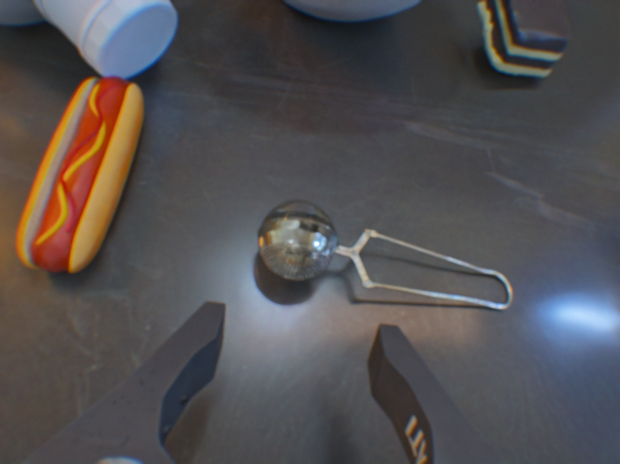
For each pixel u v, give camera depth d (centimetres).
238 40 37.2
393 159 33.8
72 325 23.9
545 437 25.6
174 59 34.8
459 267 30.2
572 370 28.0
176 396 15.1
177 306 25.4
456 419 15.0
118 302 25.0
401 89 37.9
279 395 24.1
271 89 35.1
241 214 29.1
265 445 22.8
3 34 32.9
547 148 37.6
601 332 29.7
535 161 36.5
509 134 37.6
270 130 33.0
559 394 27.0
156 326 24.7
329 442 23.4
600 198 35.8
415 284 28.9
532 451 25.1
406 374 16.4
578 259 32.4
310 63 37.4
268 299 26.6
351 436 23.8
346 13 34.4
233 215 29.0
